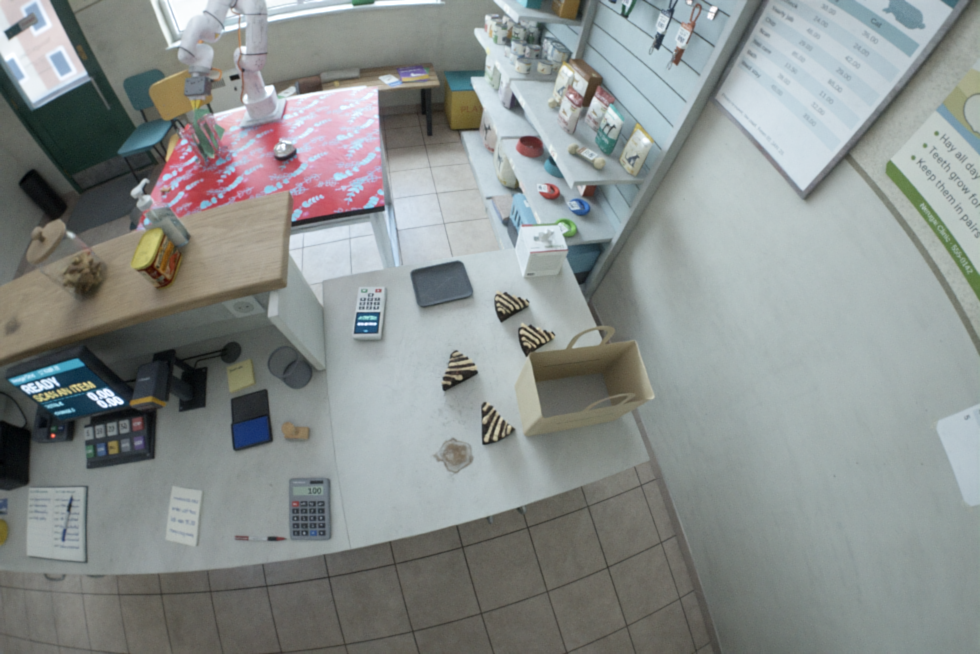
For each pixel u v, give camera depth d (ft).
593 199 5.286
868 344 2.008
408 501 2.477
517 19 3.946
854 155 1.792
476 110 8.178
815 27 1.640
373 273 3.333
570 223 4.853
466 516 2.492
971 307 1.239
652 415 5.142
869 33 1.307
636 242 4.714
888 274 1.774
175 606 3.222
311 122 3.696
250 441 2.411
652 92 3.516
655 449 5.195
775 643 2.913
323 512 2.280
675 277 4.106
